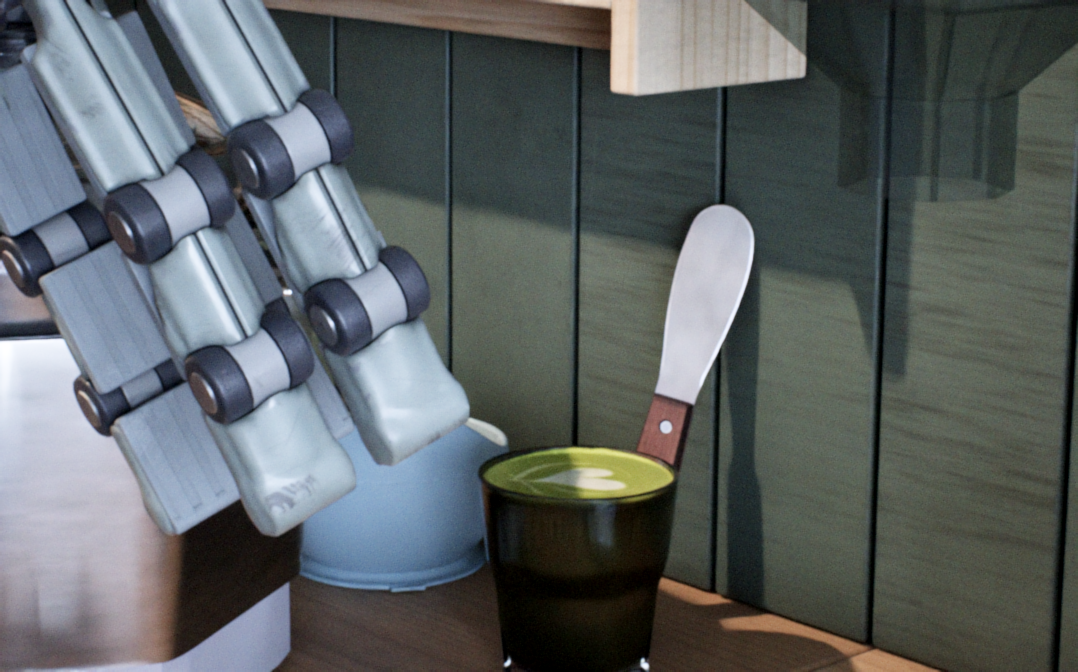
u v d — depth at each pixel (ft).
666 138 3.794
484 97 4.097
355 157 4.379
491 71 4.075
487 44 4.074
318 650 3.607
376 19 4.211
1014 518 3.395
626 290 3.906
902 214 3.469
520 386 4.130
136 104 1.529
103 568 3.099
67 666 3.119
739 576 3.806
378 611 3.777
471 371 4.220
